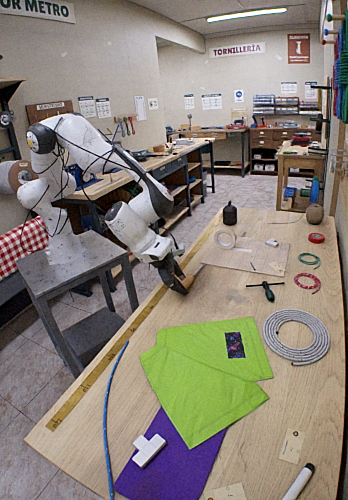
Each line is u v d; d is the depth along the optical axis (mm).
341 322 650
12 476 979
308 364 558
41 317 1397
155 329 716
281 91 4548
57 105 2127
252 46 4370
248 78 4695
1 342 1809
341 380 504
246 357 600
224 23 3892
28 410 1320
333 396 476
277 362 577
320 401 473
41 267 1173
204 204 3926
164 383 557
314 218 1142
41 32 1829
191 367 580
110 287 2265
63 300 2226
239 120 4786
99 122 2634
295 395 496
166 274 762
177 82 5319
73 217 2475
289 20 3658
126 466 404
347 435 433
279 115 4770
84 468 403
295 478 354
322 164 2813
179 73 5208
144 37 3045
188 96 5364
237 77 4773
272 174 4987
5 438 1157
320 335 619
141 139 3340
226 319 722
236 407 492
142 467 398
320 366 547
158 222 3042
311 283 811
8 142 1680
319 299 742
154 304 807
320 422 434
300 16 3412
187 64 5050
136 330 719
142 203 771
